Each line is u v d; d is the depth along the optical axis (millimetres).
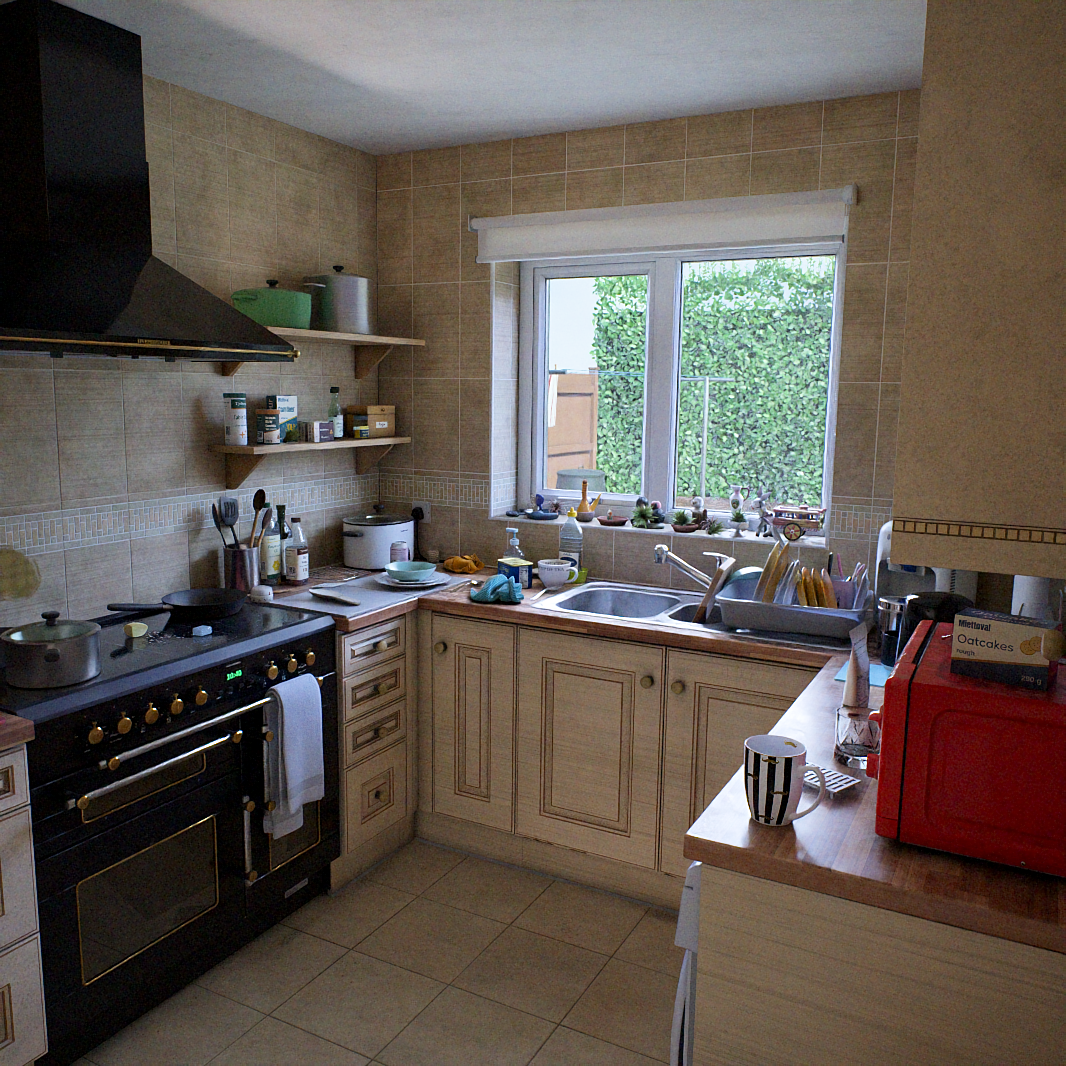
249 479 3241
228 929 2646
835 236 2899
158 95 2790
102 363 2700
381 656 3017
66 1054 2211
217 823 2473
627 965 2663
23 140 2259
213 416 3078
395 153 3649
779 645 2599
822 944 1405
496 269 3534
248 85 2843
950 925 1315
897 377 2901
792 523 3160
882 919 1358
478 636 3073
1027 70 1123
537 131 3313
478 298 3556
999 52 1135
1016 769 1354
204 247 2987
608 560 3438
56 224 2271
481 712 3110
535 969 2639
